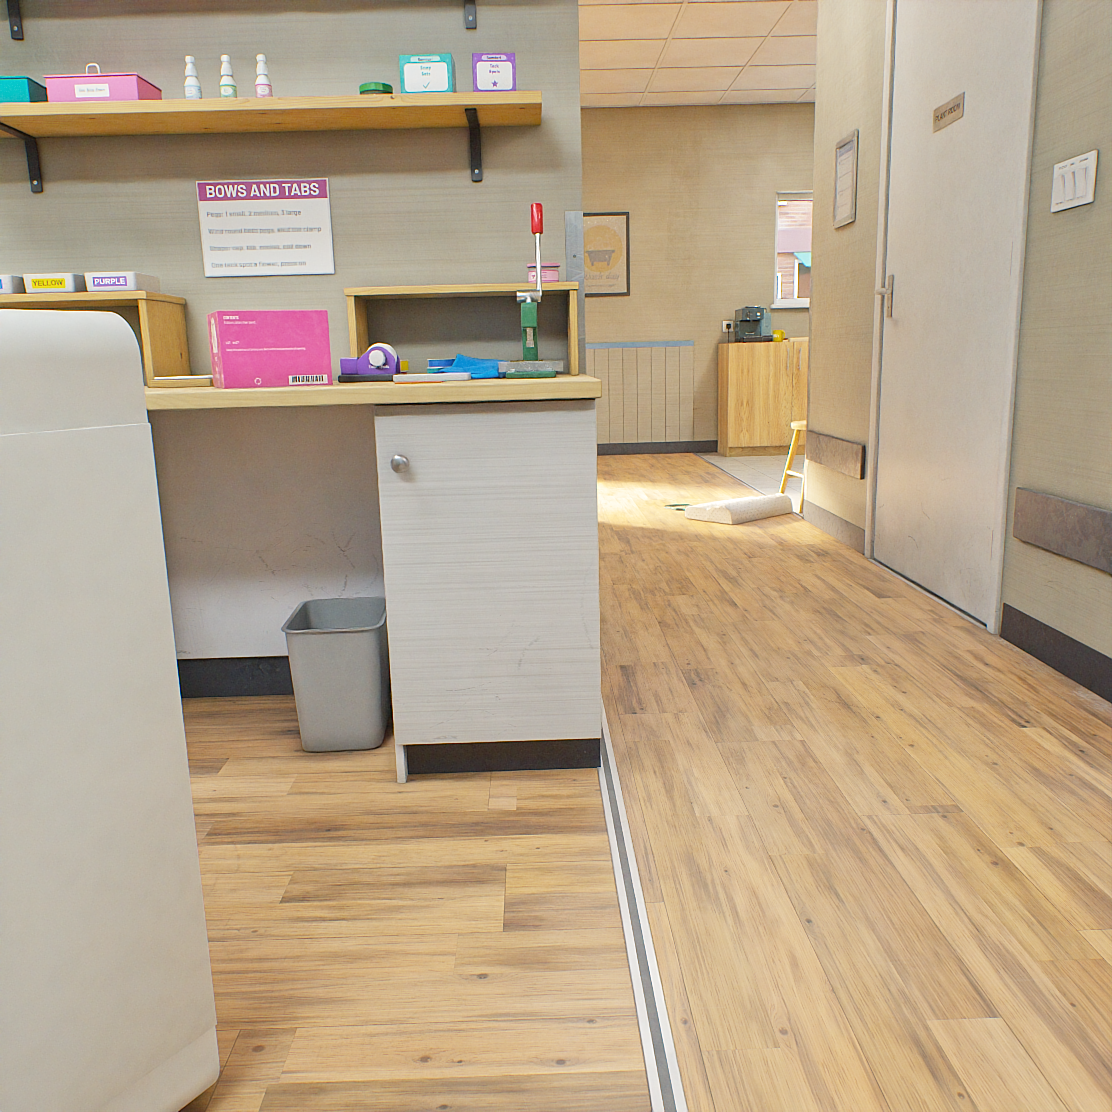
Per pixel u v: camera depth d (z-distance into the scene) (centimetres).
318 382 183.3
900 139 340.0
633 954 134.2
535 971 131.5
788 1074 111.5
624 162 752.8
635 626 296.2
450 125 215.6
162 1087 101.4
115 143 217.3
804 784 185.7
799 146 752.9
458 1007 124.6
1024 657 257.0
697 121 747.7
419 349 227.8
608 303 774.4
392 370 201.4
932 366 318.7
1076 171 228.4
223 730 221.2
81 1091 92.9
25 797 85.6
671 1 525.8
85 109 197.1
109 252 222.0
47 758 87.0
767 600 322.7
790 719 218.4
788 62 643.6
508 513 178.5
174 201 220.0
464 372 207.0
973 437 290.6
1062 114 237.0
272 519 232.8
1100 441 225.3
